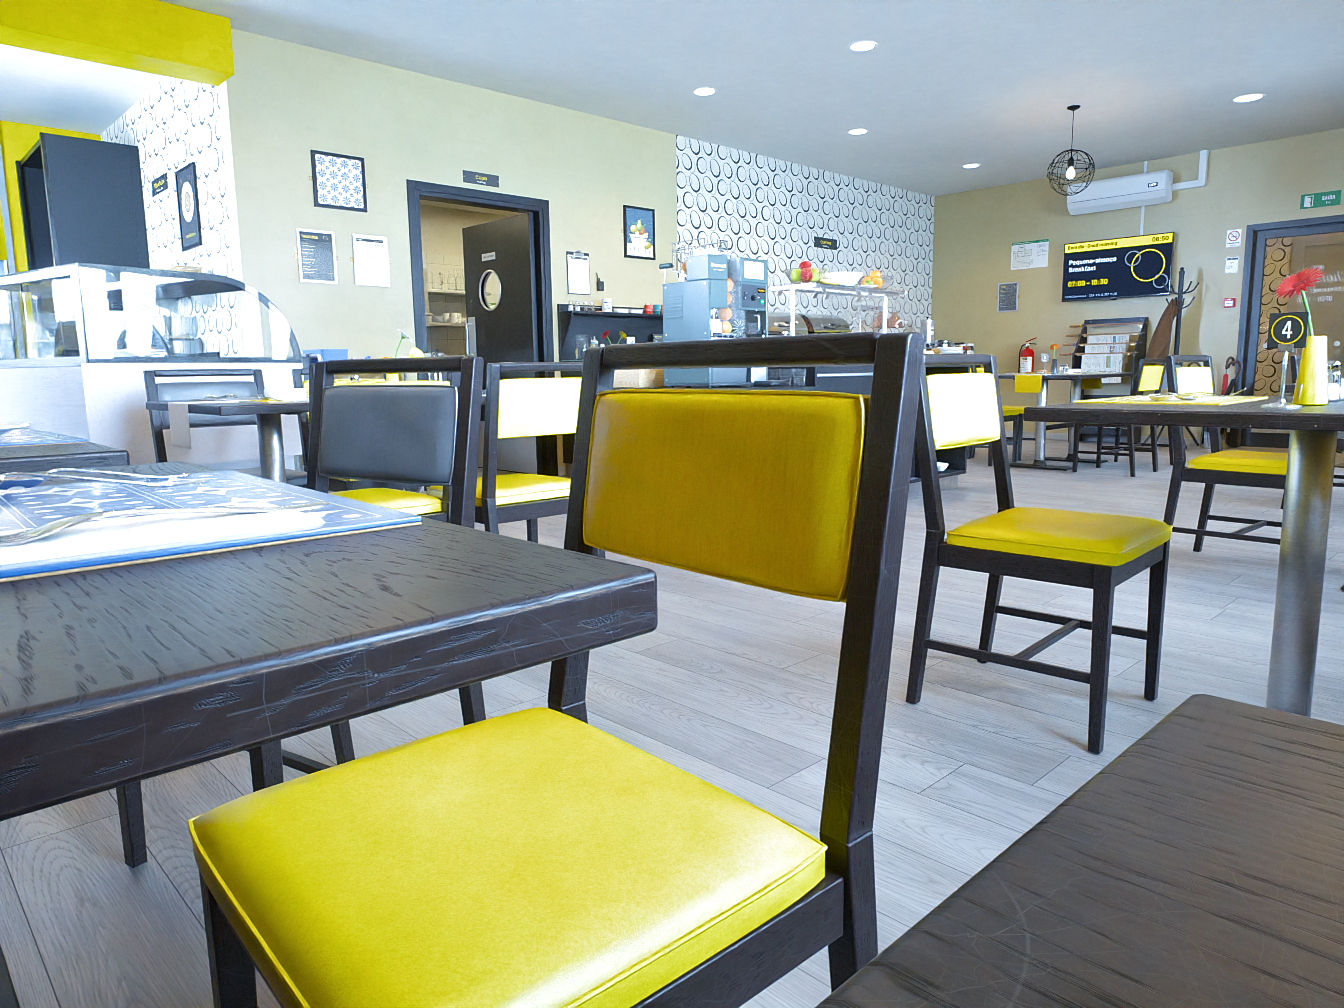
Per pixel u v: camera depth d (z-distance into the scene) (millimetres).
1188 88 6537
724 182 8078
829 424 749
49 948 1297
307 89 5468
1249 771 178
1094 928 129
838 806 728
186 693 245
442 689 303
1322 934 127
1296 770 178
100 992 1202
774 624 2883
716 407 850
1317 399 1609
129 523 454
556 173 6800
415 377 6149
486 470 2701
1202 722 203
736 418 829
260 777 1245
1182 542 4099
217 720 252
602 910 612
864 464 729
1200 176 8491
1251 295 8432
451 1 4817
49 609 317
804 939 701
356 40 5359
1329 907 133
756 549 802
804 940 701
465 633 306
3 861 1532
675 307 4584
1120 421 1596
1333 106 7056
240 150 5237
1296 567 1731
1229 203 8395
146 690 239
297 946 591
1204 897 136
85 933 1330
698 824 719
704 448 861
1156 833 155
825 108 6908
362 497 2692
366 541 437
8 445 1079
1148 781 175
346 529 455
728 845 691
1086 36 5469
